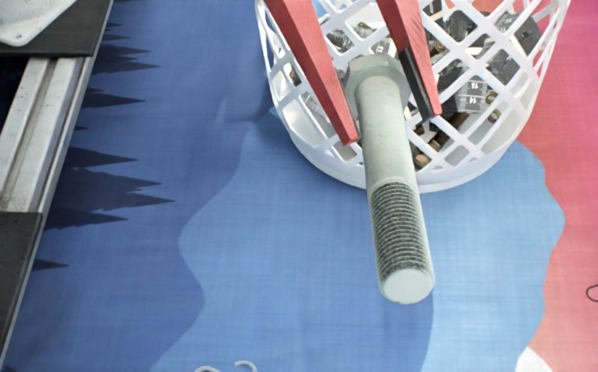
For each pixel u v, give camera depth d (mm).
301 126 764
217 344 643
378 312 658
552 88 815
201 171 756
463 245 698
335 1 908
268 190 740
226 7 905
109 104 813
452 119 709
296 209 726
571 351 633
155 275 685
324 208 726
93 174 756
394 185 358
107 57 857
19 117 744
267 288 675
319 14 894
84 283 681
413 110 708
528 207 722
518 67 680
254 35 874
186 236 710
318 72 397
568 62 838
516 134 725
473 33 596
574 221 711
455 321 652
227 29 881
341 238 705
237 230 713
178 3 911
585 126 782
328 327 651
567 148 764
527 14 603
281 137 780
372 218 353
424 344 639
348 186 741
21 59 858
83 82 817
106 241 708
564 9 647
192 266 690
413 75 413
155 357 637
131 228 716
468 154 698
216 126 791
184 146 776
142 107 810
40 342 647
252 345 642
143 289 676
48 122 740
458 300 664
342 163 713
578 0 901
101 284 680
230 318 658
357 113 438
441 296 666
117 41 873
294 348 640
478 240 701
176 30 882
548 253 691
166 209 729
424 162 714
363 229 710
